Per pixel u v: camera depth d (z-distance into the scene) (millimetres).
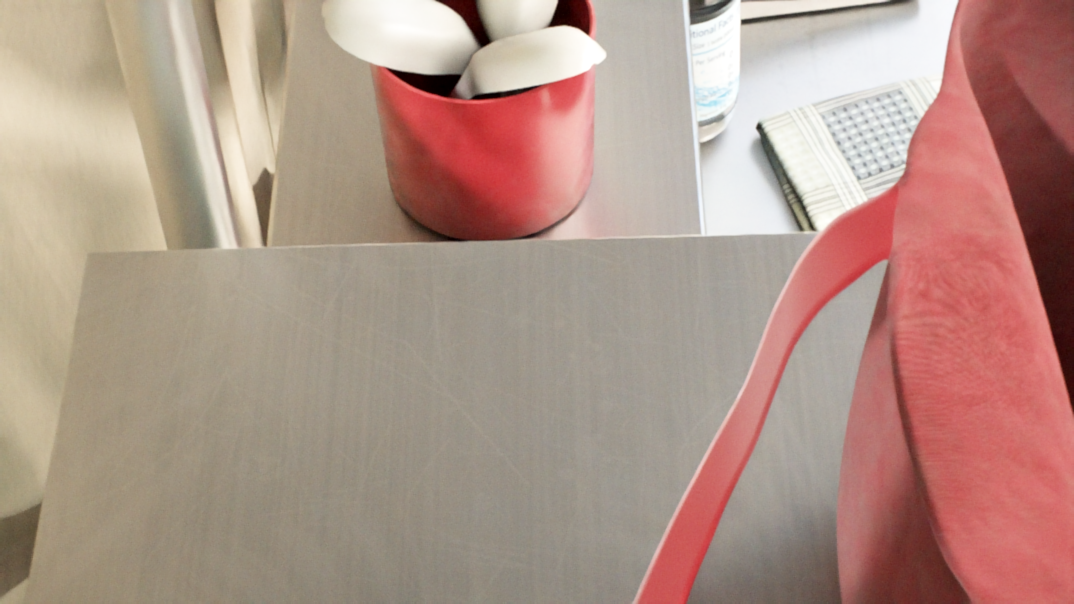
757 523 719
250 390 765
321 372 769
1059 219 682
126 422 757
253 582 711
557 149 918
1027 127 654
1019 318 547
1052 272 697
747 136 1705
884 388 636
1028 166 665
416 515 726
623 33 1037
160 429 755
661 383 760
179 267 805
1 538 804
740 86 1744
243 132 1833
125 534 725
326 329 783
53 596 710
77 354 779
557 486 732
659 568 691
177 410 760
